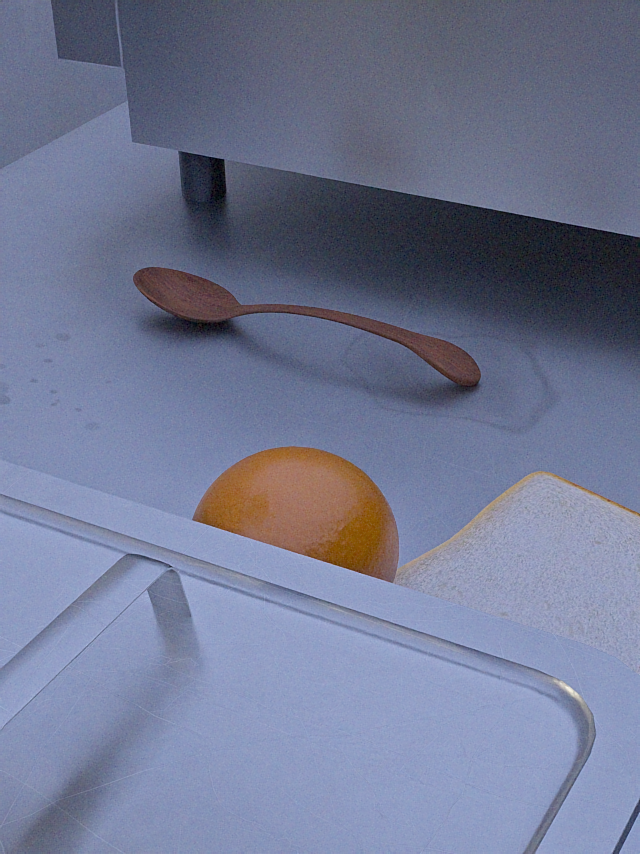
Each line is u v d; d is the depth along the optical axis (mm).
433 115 779
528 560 572
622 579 560
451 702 437
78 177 952
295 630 467
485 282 806
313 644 461
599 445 664
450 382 715
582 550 576
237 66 826
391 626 460
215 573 488
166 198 918
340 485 514
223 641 464
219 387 718
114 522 510
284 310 745
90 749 425
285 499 506
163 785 412
